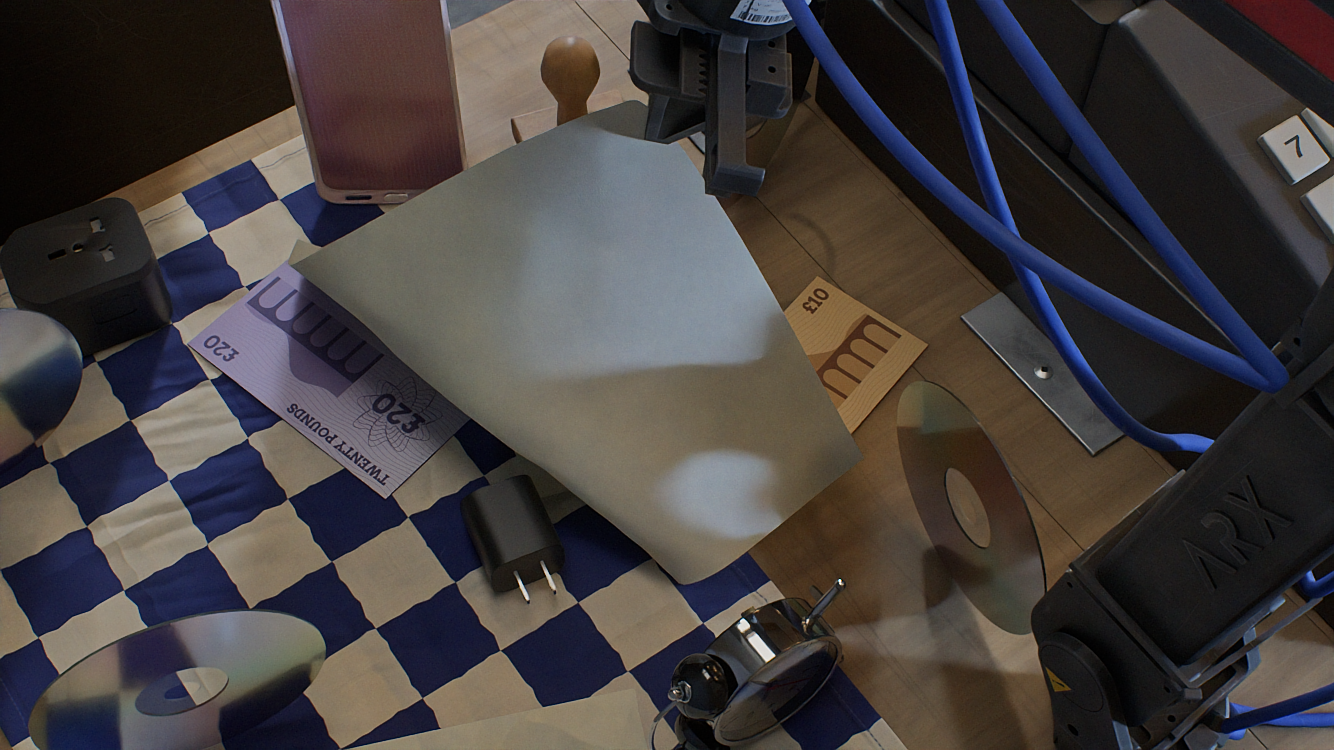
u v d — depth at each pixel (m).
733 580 0.814
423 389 0.868
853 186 0.944
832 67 0.529
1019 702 0.784
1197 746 0.706
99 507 0.832
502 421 0.787
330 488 0.839
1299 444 0.512
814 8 0.898
